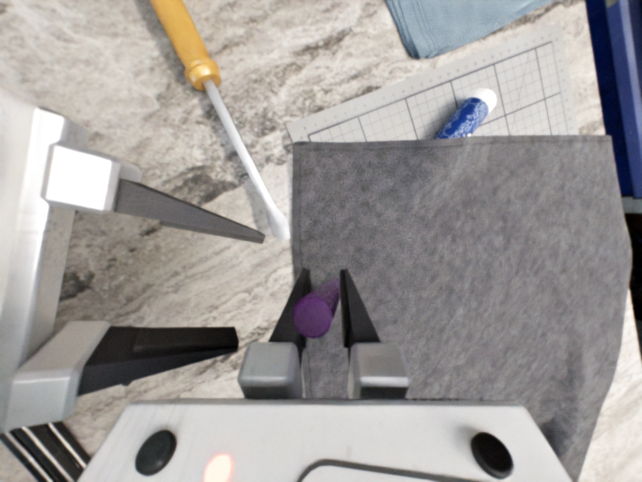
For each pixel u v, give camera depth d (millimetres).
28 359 58
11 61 163
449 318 248
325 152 202
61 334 68
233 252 206
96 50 170
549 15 226
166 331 80
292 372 59
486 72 221
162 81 179
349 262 219
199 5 177
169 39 177
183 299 204
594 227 264
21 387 52
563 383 282
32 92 167
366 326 73
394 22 201
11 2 159
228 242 204
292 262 217
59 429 197
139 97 178
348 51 199
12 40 161
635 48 339
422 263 233
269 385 56
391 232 223
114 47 172
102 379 63
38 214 54
